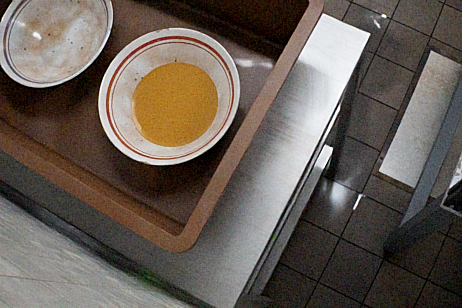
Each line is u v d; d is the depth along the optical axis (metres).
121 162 0.840
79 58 0.876
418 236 1.204
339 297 1.604
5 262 0.389
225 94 0.798
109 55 0.890
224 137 0.830
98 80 0.881
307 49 0.857
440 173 1.658
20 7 0.870
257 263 0.787
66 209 0.837
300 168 0.810
